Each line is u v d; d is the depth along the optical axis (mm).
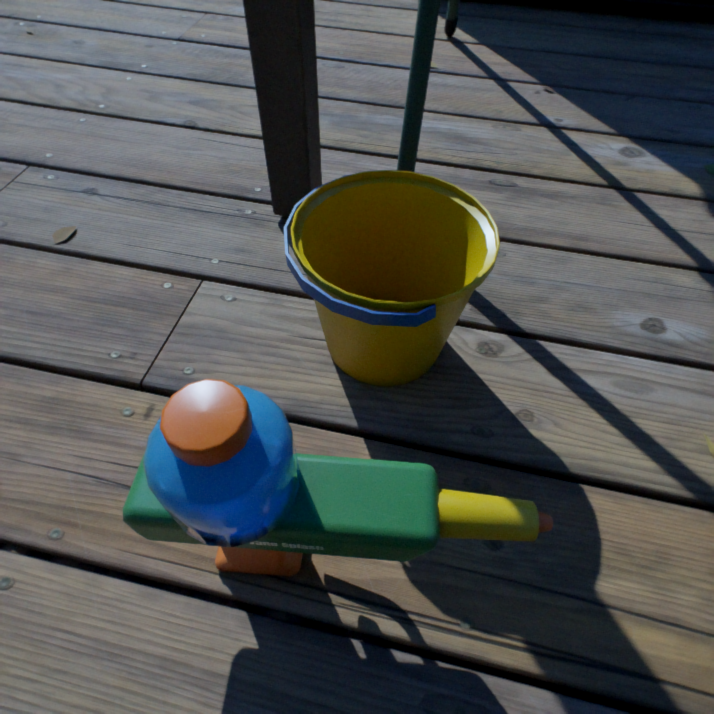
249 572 326
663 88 812
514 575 336
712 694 298
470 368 443
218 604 323
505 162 661
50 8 959
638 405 424
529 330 474
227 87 775
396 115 734
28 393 416
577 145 693
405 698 291
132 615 314
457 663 324
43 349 445
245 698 289
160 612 316
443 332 372
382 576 333
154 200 588
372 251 446
